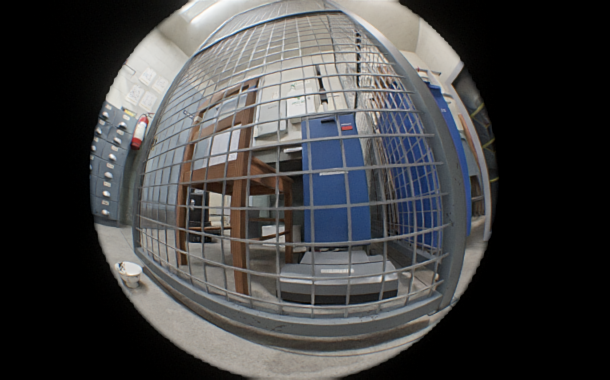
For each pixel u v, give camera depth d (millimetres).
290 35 1517
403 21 796
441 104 364
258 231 1413
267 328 145
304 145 621
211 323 172
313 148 605
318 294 295
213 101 603
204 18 904
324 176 562
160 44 850
